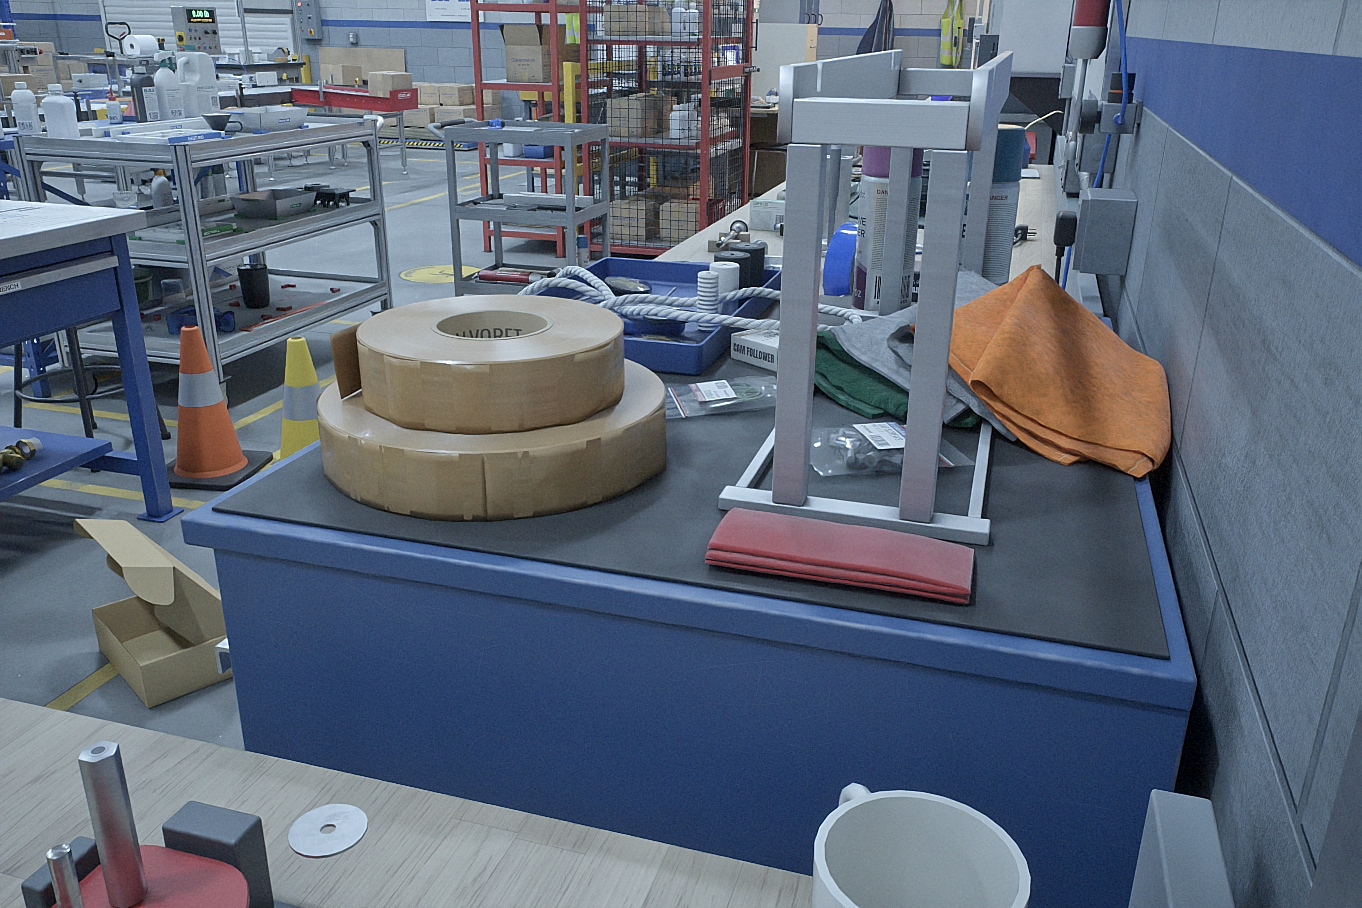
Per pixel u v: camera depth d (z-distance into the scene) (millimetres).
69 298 2668
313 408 3145
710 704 628
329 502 712
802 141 613
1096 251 1308
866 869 480
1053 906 607
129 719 2178
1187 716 547
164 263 3636
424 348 709
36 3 13745
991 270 1139
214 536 692
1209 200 795
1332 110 498
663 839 672
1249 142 675
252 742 749
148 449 2971
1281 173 581
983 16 10246
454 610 659
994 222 1121
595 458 703
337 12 12889
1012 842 445
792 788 631
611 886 549
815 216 625
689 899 542
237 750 648
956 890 476
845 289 1585
